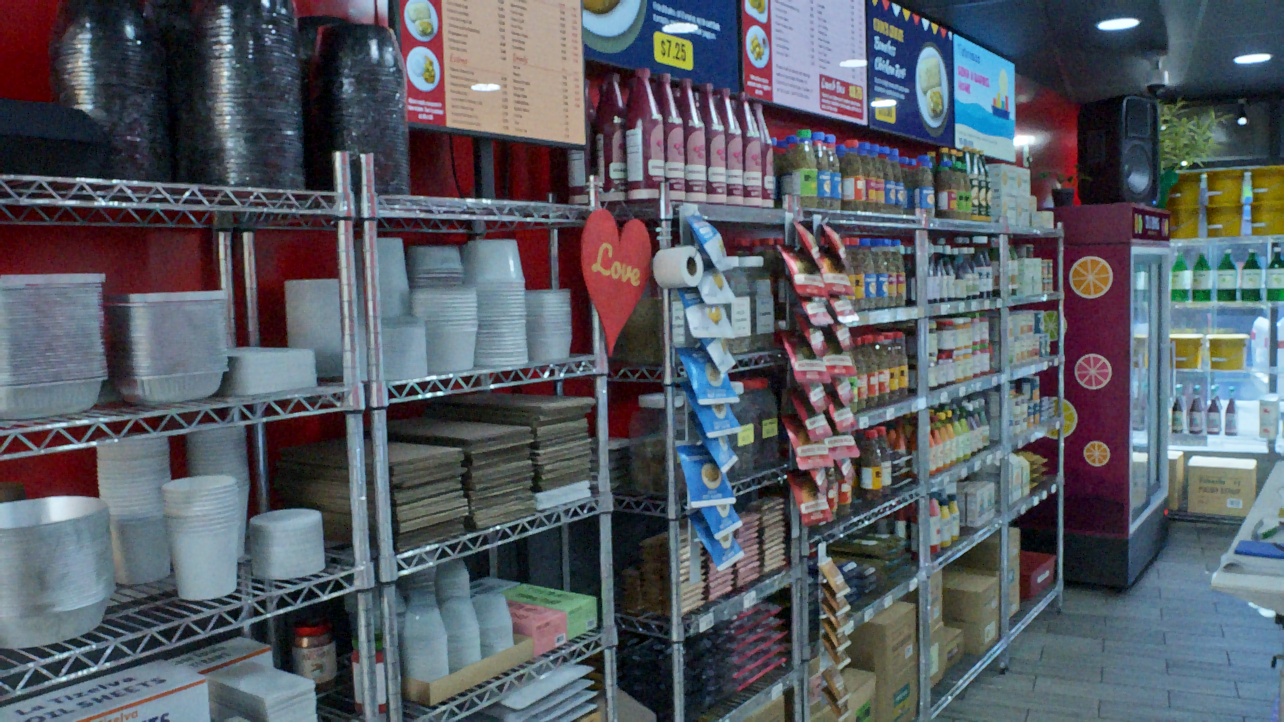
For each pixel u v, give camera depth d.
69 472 1.622
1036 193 5.911
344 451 1.841
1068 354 5.436
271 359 1.566
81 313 1.330
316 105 1.686
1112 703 4.047
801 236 2.648
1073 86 6.033
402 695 1.820
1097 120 5.674
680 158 2.399
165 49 1.576
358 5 2.058
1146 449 5.764
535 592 2.214
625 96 2.771
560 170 2.564
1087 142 5.703
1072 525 5.491
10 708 1.348
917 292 3.520
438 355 1.833
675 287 2.201
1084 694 4.145
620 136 2.364
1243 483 6.258
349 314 1.611
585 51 2.489
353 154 1.666
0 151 1.240
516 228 2.249
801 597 2.877
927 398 3.581
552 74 2.152
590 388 2.676
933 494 3.777
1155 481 6.216
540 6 2.117
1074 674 4.354
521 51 2.075
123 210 1.684
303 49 1.790
